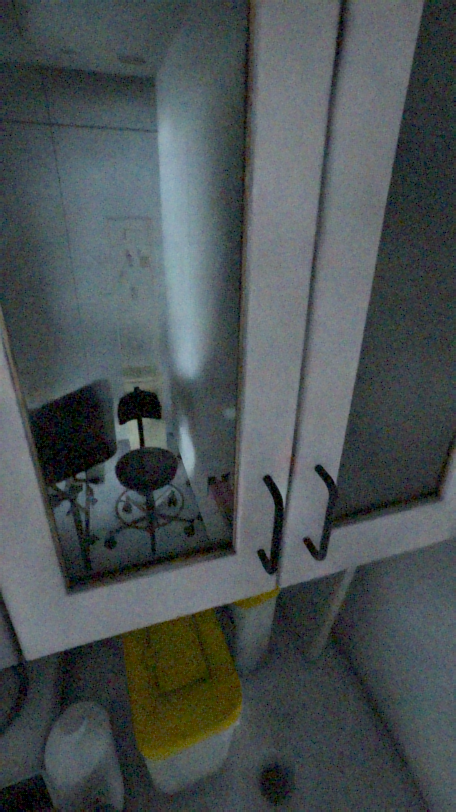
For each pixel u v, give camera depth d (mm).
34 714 631
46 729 616
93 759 520
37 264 364
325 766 686
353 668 826
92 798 540
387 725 730
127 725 733
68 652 808
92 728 538
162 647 669
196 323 438
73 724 516
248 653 773
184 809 637
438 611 567
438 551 553
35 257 361
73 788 512
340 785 665
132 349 324
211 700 602
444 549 542
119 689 786
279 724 737
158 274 397
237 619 723
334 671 821
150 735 563
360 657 793
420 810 641
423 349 418
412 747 666
